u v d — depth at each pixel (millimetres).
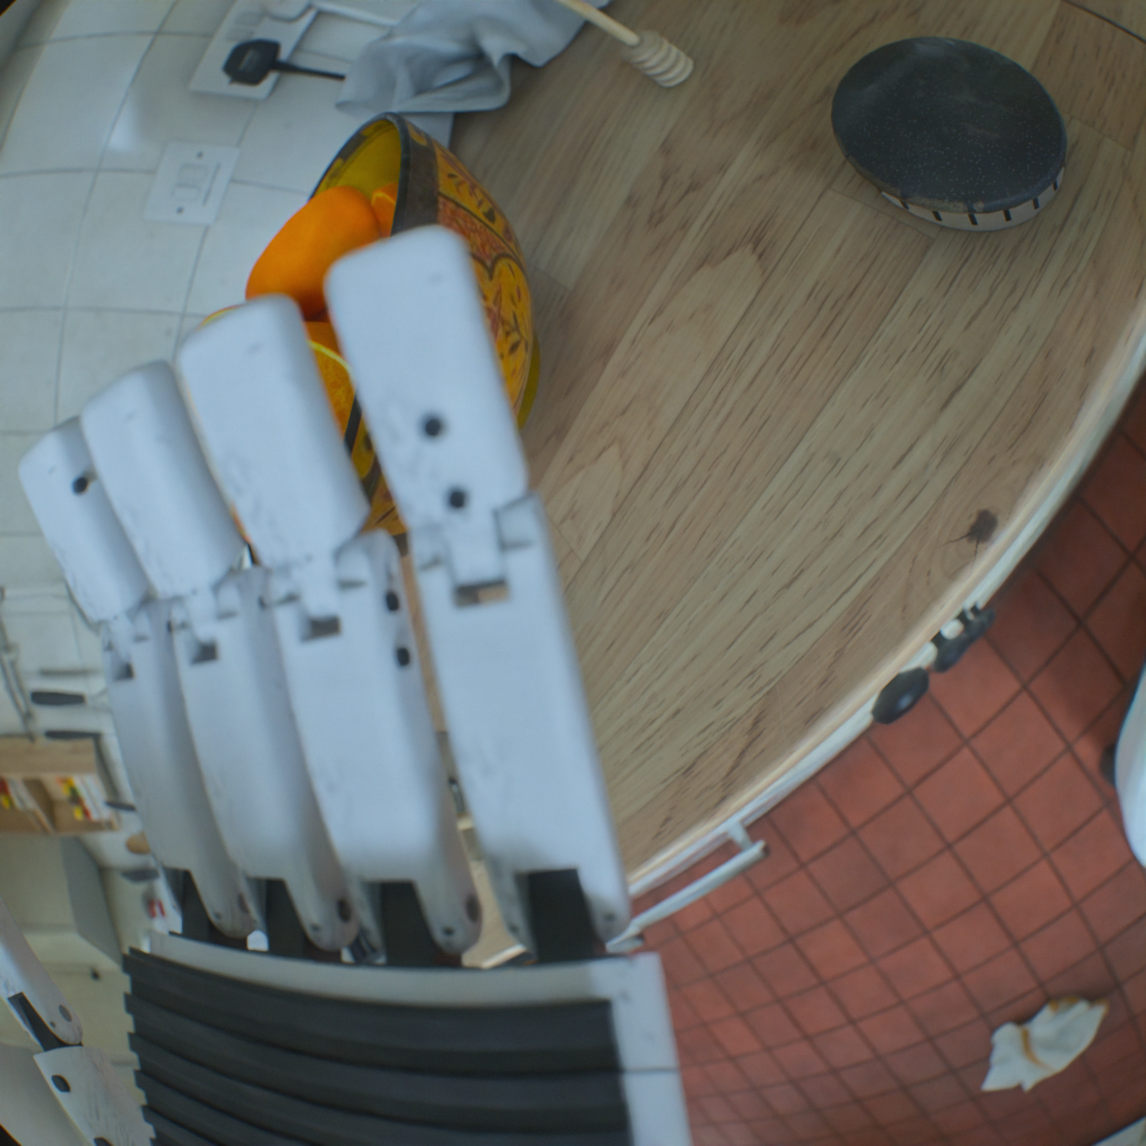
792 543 155
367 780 59
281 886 63
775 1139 942
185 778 63
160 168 303
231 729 61
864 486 139
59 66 118
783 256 151
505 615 59
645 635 196
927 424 124
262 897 61
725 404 171
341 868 59
